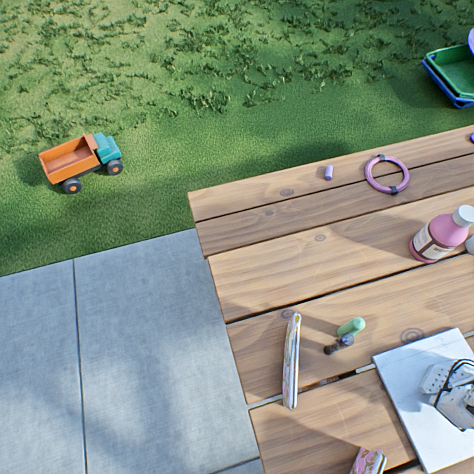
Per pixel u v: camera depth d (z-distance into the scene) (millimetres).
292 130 1850
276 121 1884
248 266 677
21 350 1303
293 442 533
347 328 560
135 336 1327
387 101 1958
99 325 1348
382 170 1168
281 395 1225
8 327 1346
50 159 1618
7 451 1147
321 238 706
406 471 515
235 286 657
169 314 1369
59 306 1386
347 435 537
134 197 1643
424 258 664
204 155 1768
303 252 691
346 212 1087
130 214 1597
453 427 533
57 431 1174
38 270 1462
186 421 1187
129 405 1211
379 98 1971
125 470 1120
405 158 1194
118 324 1350
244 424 1182
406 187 1134
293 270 673
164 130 1855
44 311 1376
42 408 1208
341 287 658
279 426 544
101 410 1204
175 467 1123
